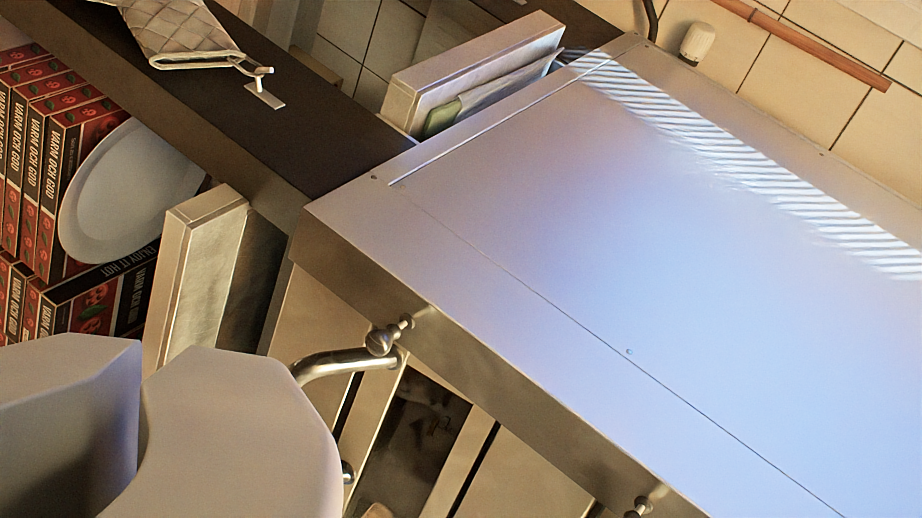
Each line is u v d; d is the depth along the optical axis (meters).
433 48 2.308
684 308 1.424
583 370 1.266
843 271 1.617
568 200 1.527
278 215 1.402
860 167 1.950
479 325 1.267
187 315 1.467
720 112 1.880
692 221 1.589
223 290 1.509
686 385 1.309
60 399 0.149
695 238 1.558
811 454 1.288
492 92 1.708
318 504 0.125
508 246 1.402
